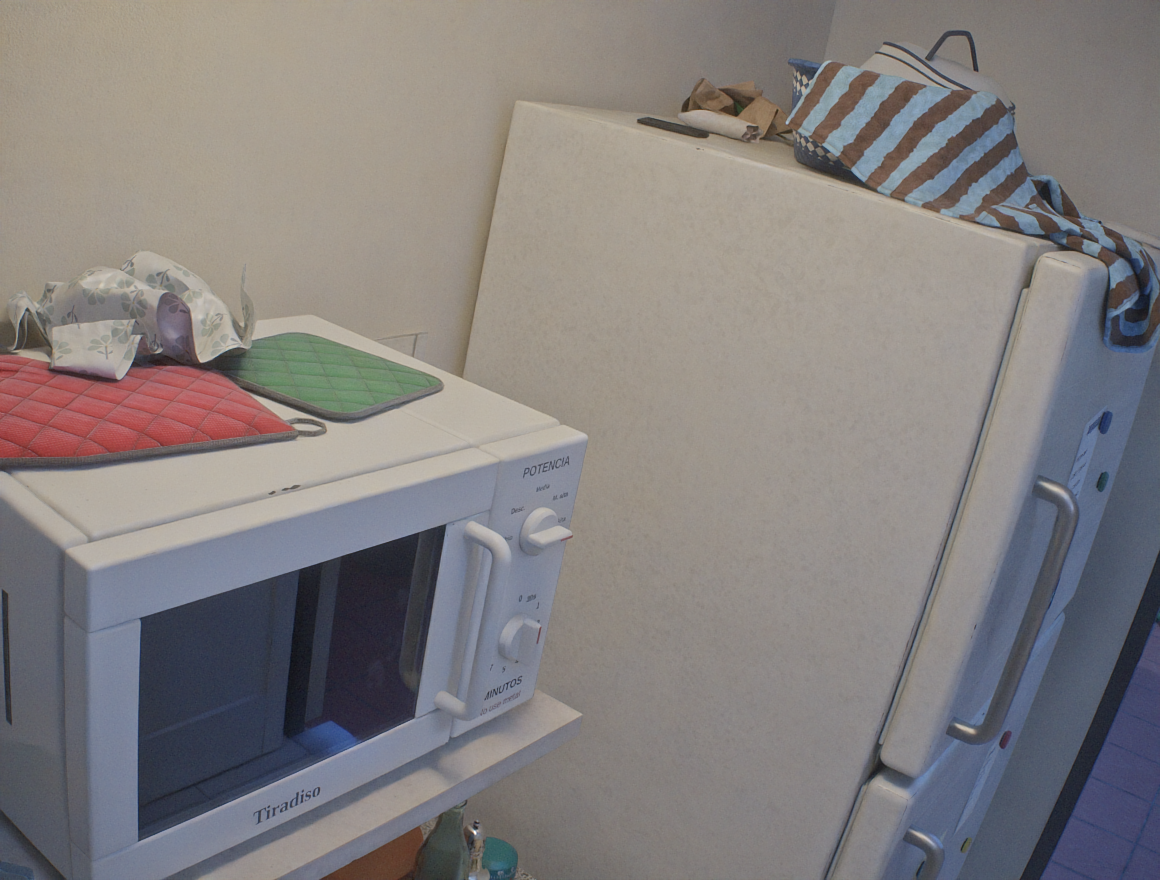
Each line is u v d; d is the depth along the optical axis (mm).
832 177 1214
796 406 1200
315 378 965
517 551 979
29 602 672
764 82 1855
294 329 1116
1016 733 1761
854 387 1162
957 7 1844
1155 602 1797
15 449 707
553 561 1031
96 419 766
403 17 1197
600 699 1394
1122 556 1825
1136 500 1801
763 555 1246
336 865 862
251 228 1137
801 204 1164
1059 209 1294
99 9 905
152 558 660
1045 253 1046
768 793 1282
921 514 1140
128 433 764
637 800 1386
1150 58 1677
